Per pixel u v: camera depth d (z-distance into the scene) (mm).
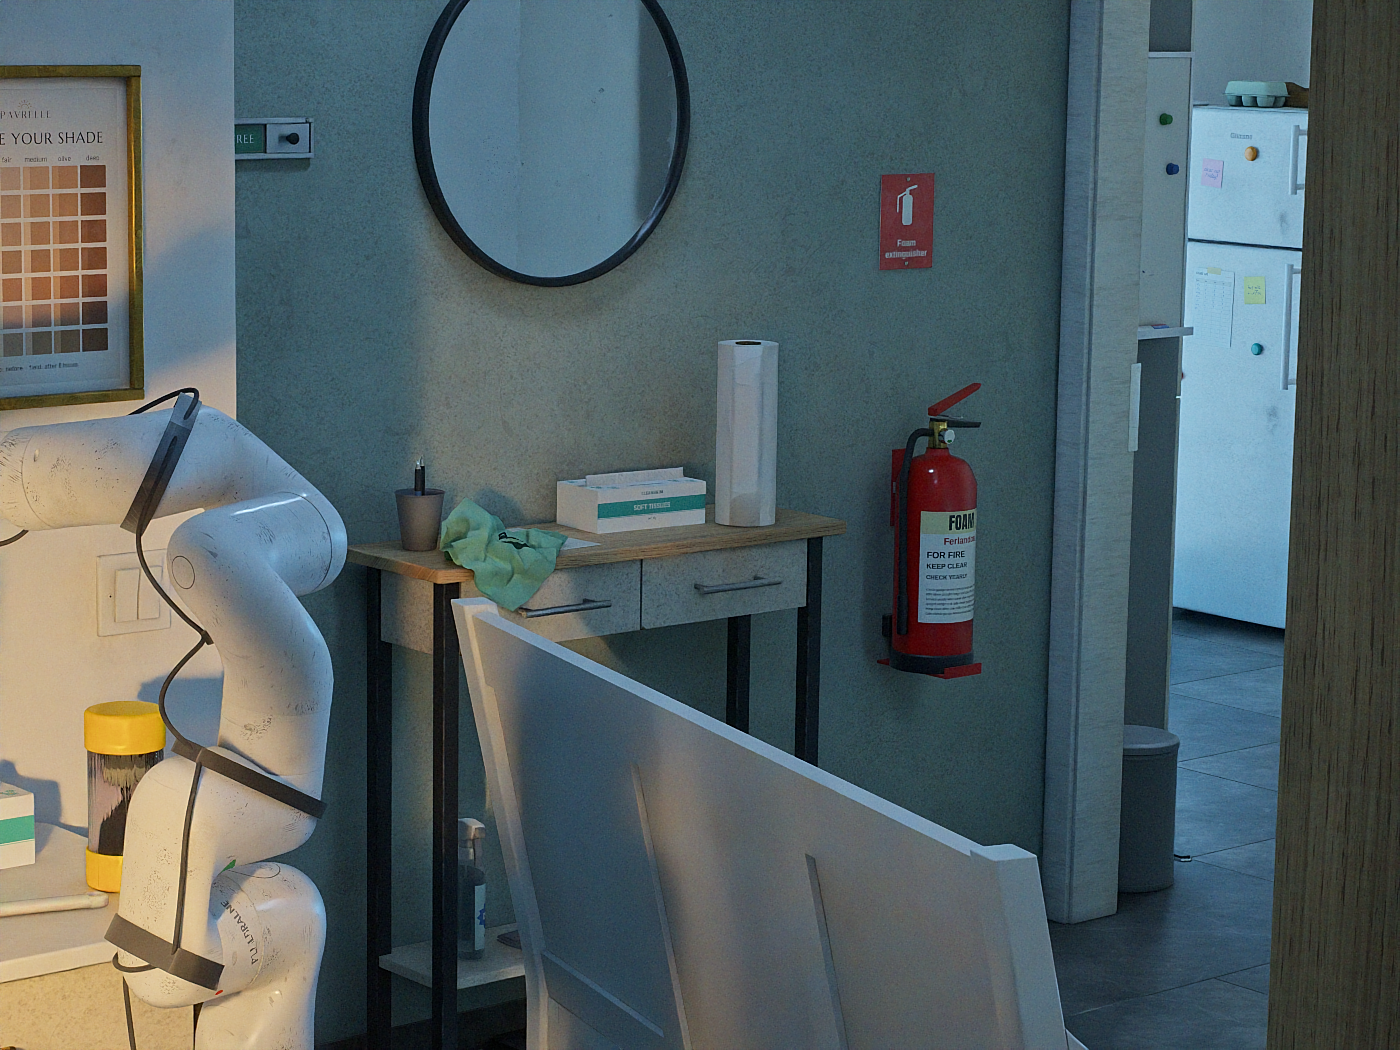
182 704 3582
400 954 5367
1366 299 1267
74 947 3012
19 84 3353
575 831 4085
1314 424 1292
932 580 5942
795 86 5777
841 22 5826
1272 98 9240
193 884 2552
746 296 5768
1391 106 1250
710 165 5677
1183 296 6826
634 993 4047
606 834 3986
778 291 5814
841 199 5881
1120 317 6267
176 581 2580
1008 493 6250
